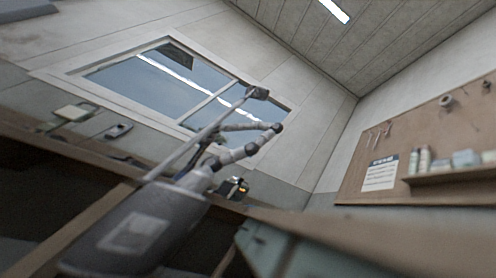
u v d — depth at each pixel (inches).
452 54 73.59
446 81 63.88
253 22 106.82
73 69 57.74
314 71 121.92
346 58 112.95
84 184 50.96
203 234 61.18
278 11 99.47
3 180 44.29
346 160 83.93
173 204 36.22
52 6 58.76
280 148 88.07
